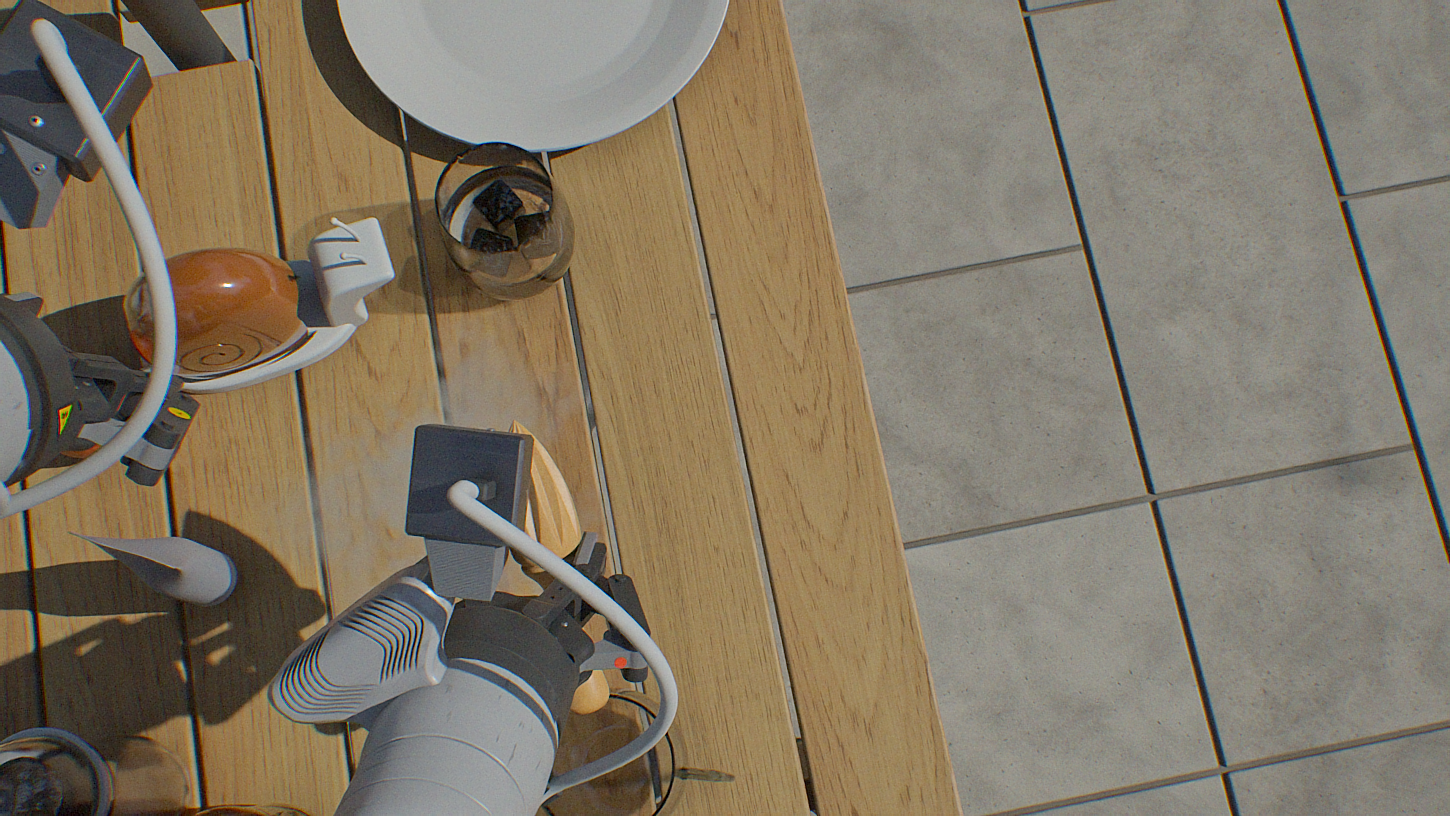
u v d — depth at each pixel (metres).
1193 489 1.676
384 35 0.973
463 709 0.563
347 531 0.917
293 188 0.968
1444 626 1.636
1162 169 1.757
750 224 0.962
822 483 0.924
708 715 0.892
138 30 1.797
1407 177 1.754
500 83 0.976
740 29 0.993
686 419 0.933
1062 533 1.659
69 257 0.957
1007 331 1.712
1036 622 1.637
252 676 0.898
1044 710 1.615
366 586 0.910
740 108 0.981
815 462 0.927
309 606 0.907
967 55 1.790
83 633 0.903
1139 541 1.657
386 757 0.540
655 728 0.559
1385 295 1.722
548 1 0.990
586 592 0.512
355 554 0.914
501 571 0.577
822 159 1.759
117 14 1.009
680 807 0.880
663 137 0.976
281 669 0.585
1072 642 1.632
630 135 0.977
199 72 0.987
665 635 0.903
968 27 1.798
